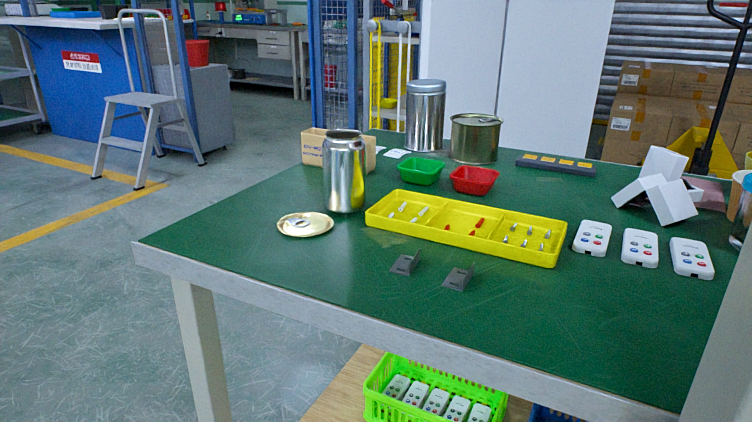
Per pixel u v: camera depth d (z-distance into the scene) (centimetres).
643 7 407.2
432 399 114.9
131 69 328.2
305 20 562.0
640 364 45.1
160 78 329.5
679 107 299.6
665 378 43.5
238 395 143.5
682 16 397.9
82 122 374.4
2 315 176.7
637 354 46.4
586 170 91.9
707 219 75.1
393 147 107.9
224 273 59.2
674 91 329.4
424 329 49.5
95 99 357.1
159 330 170.4
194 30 553.9
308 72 585.8
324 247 65.1
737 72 324.6
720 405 28.9
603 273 60.0
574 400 43.3
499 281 58.0
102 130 303.8
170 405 139.6
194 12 548.3
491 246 63.0
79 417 135.1
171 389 145.2
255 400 141.9
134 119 345.5
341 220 72.9
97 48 335.9
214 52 630.8
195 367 76.4
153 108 287.2
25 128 414.5
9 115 389.5
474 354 46.5
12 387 144.8
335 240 67.0
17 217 252.7
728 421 27.0
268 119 454.9
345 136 75.1
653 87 334.2
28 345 162.0
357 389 122.3
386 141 112.2
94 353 159.1
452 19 166.5
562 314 52.1
